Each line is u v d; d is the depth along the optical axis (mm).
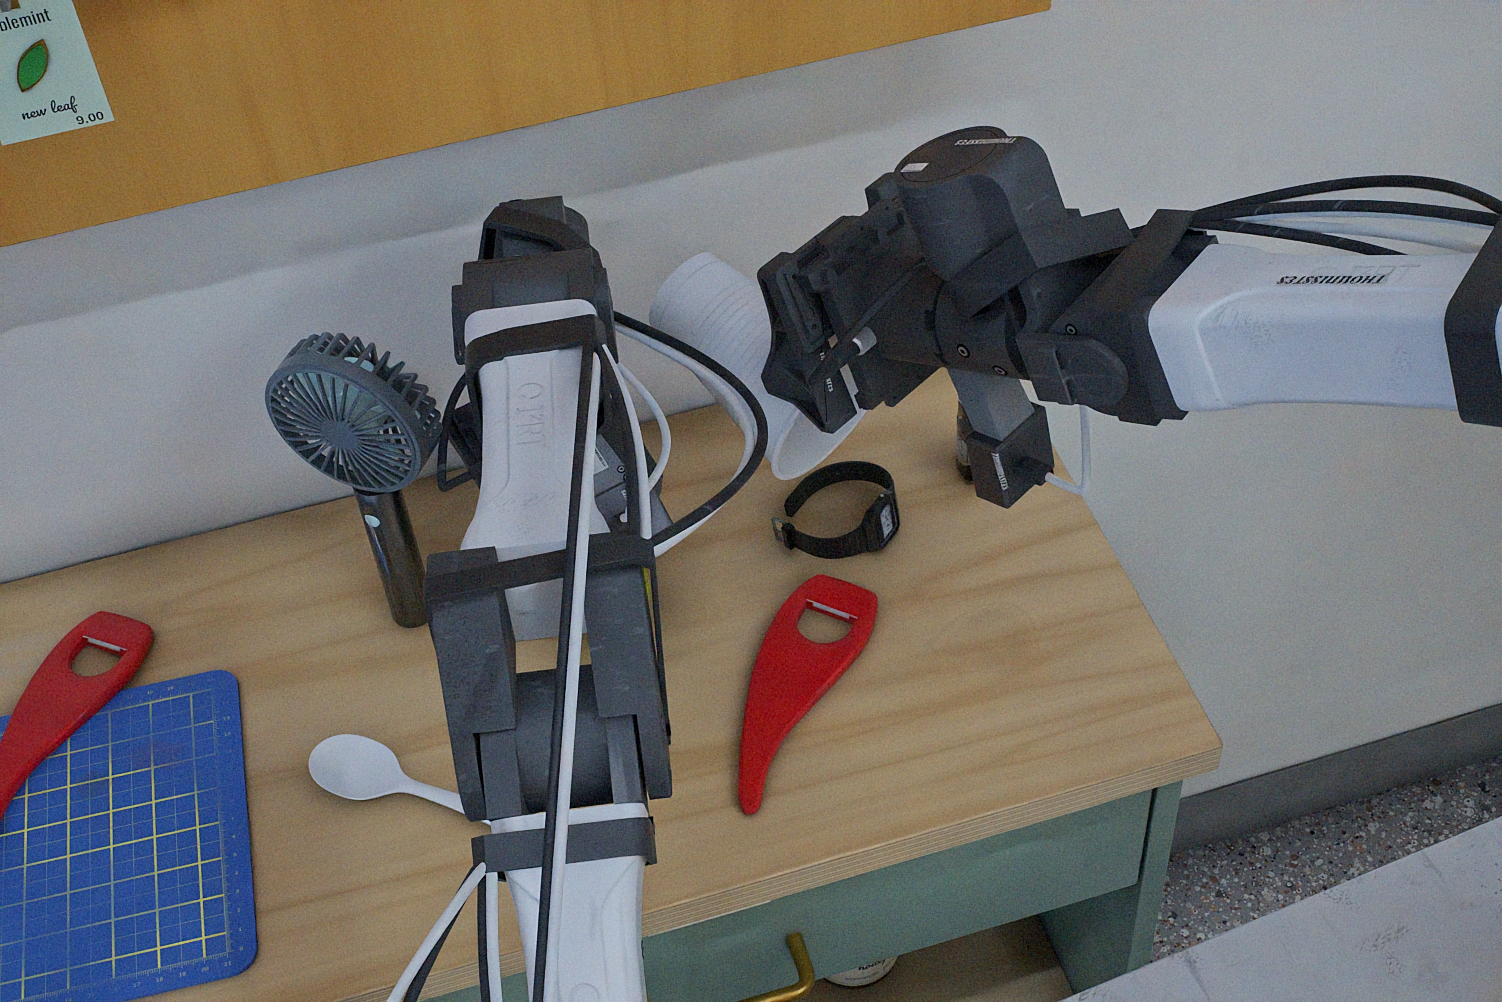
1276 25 1264
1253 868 1990
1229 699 1831
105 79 991
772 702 1167
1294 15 1262
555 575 799
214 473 1274
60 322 1155
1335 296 801
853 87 1202
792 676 1179
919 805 1122
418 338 1243
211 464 1268
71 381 1188
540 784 832
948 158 913
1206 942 1031
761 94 1186
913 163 924
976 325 939
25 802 1157
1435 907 1036
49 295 1140
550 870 753
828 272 986
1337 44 1291
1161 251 876
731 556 1260
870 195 1037
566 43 1055
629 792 822
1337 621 1790
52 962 1081
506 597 844
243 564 1281
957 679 1181
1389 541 1722
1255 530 1652
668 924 1100
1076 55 1234
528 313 955
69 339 1166
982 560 1245
